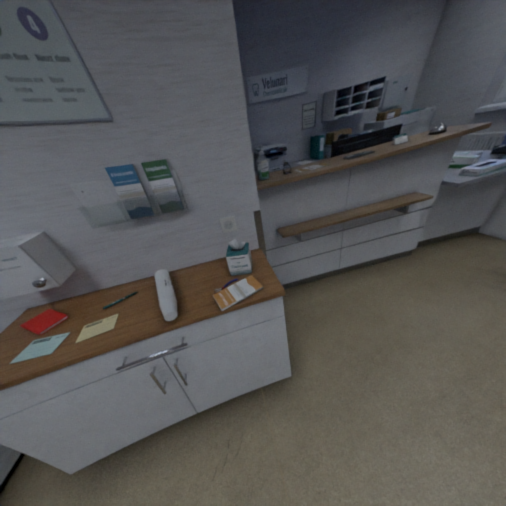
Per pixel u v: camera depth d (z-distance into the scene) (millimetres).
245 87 2996
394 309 1666
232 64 798
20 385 795
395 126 1713
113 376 893
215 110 846
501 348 1383
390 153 1413
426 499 962
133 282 1121
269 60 2934
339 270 2062
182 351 928
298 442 1111
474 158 1840
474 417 1140
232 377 1127
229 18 749
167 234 1048
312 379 1323
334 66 3156
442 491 976
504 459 1039
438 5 3189
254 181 1019
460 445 1069
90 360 820
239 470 1071
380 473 1014
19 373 780
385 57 3282
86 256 1015
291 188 1475
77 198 891
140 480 1118
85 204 900
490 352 1368
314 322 1654
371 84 3335
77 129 791
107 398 947
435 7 3188
